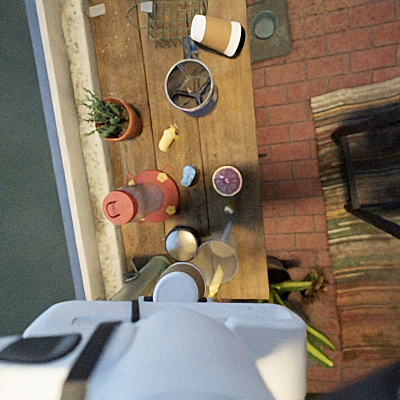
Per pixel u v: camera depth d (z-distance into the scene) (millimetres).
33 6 556
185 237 588
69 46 593
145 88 600
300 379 151
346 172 1140
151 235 649
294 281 1025
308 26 1215
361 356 1367
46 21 541
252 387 74
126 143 629
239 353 93
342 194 1277
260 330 150
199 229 621
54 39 560
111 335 94
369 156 1232
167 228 638
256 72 1290
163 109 598
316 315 1395
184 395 63
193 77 565
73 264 612
